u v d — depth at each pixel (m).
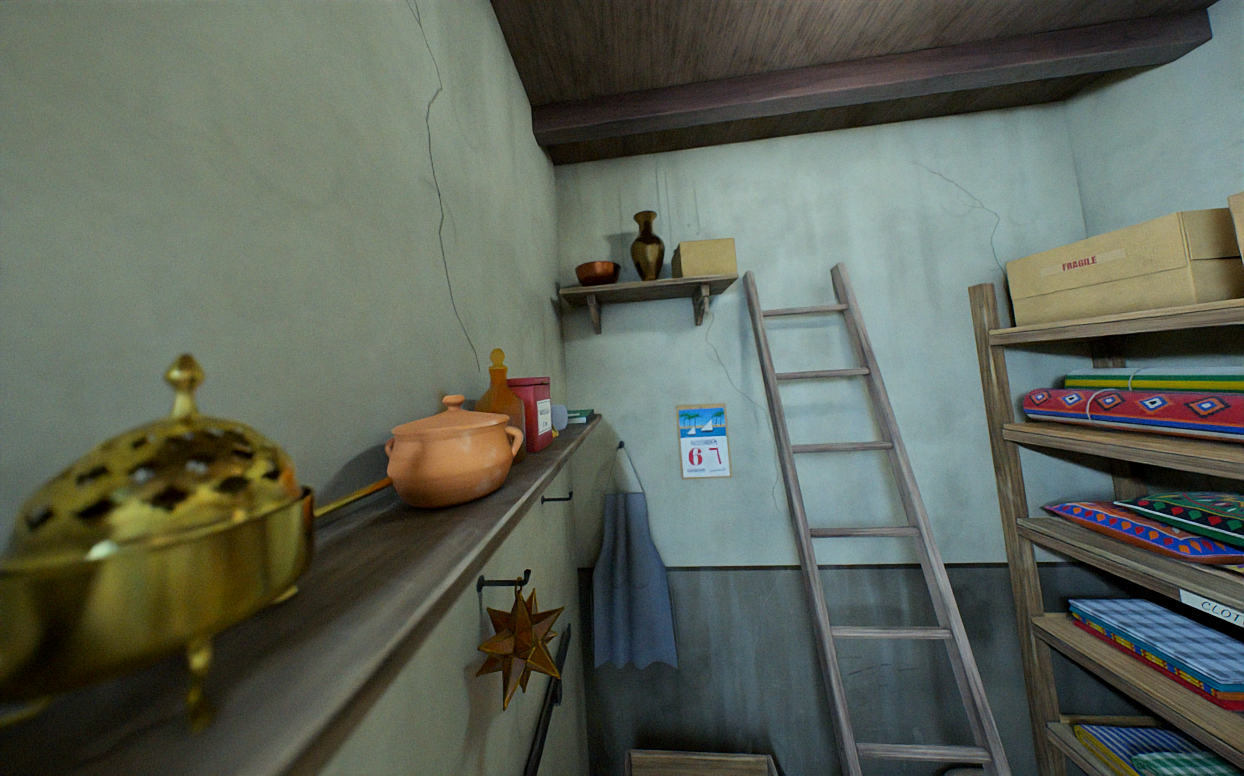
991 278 1.321
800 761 1.280
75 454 0.179
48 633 0.108
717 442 1.378
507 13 0.891
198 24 0.247
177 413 0.154
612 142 1.408
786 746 1.288
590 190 1.508
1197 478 1.081
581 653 1.367
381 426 0.394
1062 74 1.089
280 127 0.301
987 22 1.001
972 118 1.366
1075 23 1.022
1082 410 1.040
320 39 0.349
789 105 1.143
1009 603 1.245
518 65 1.039
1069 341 1.246
